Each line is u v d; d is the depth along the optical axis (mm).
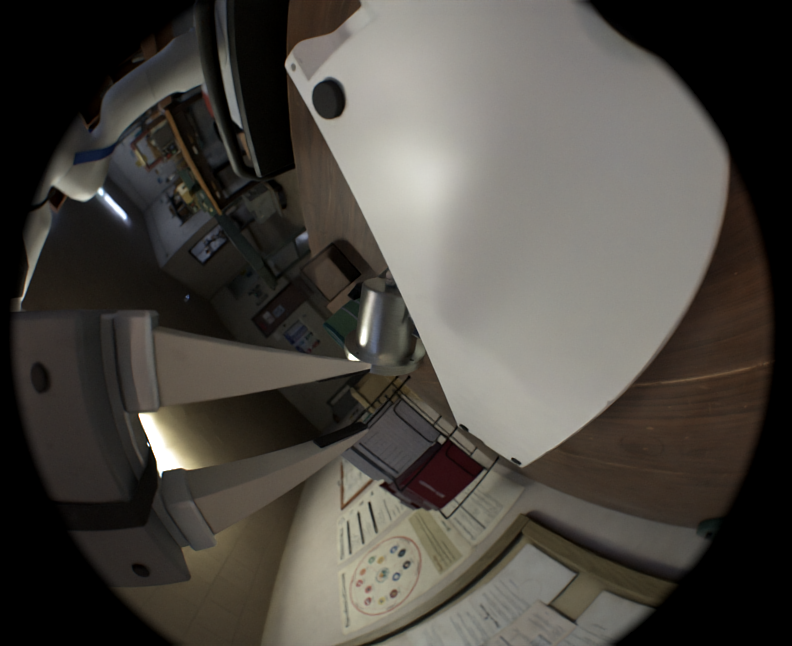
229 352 54
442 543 698
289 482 71
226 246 5803
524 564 353
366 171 59
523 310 59
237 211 5752
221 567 683
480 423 185
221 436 2409
